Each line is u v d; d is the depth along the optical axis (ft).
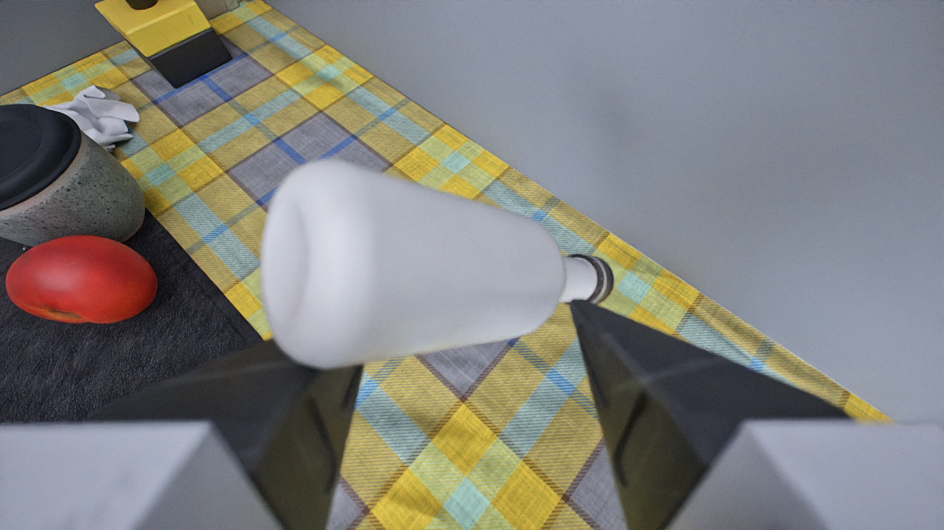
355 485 0.660
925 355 0.576
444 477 0.666
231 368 0.195
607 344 0.240
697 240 0.729
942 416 0.631
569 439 0.694
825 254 0.572
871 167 0.456
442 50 0.857
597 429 0.702
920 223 0.462
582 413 0.715
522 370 0.752
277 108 1.102
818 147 0.480
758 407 0.165
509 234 0.249
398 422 0.708
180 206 0.939
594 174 0.798
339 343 0.166
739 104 0.508
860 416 0.713
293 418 0.167
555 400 0.726
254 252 0.878
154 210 0.933
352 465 0.675
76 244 0.661
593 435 0.697
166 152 1.022
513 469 0.672
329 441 0.212
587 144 0.751
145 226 0.903
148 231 0.896
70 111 0.968
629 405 0.207
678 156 0.628
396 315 0.175
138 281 0.721
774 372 0.751
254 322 0.799
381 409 0.718
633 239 0.860
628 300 0.822
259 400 0.166
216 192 0.959
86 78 1.163
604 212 0.864
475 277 0.212
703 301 0.821
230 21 1.303
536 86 0.737
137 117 1.072
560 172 0.872
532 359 0.763
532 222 0.298
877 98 0.409
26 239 0.719
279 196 0.192
